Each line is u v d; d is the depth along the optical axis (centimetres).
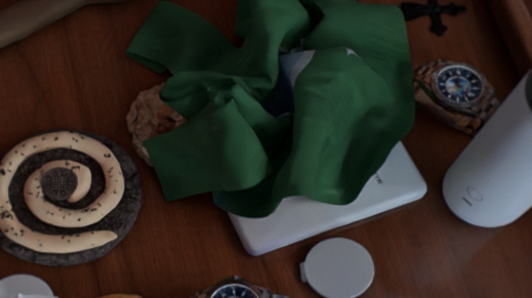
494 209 58.1
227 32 69.3
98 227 60.0
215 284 55.8
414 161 65.0
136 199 61.3
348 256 60.1
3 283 59.4
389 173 62.7
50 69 67.1
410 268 61.4
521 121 48.6
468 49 69.5
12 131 64.7
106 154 61.2
